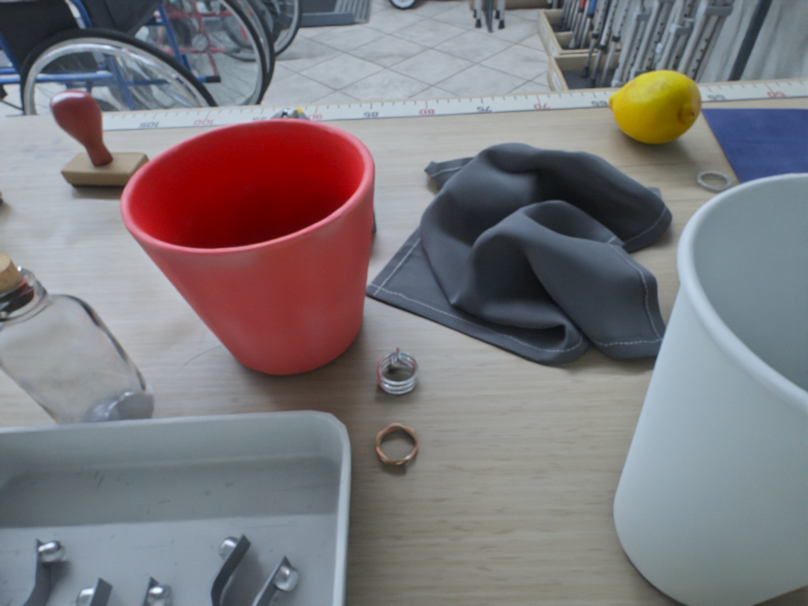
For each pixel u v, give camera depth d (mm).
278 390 270
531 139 426
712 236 144
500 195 326
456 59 2648
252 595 201
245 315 225
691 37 1345
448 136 436
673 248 328
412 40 2848
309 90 2489
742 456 120
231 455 240
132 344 296
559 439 243
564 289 273
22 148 457
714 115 432
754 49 1466
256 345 246
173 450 236
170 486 233
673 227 342
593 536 213
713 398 121
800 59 1290
